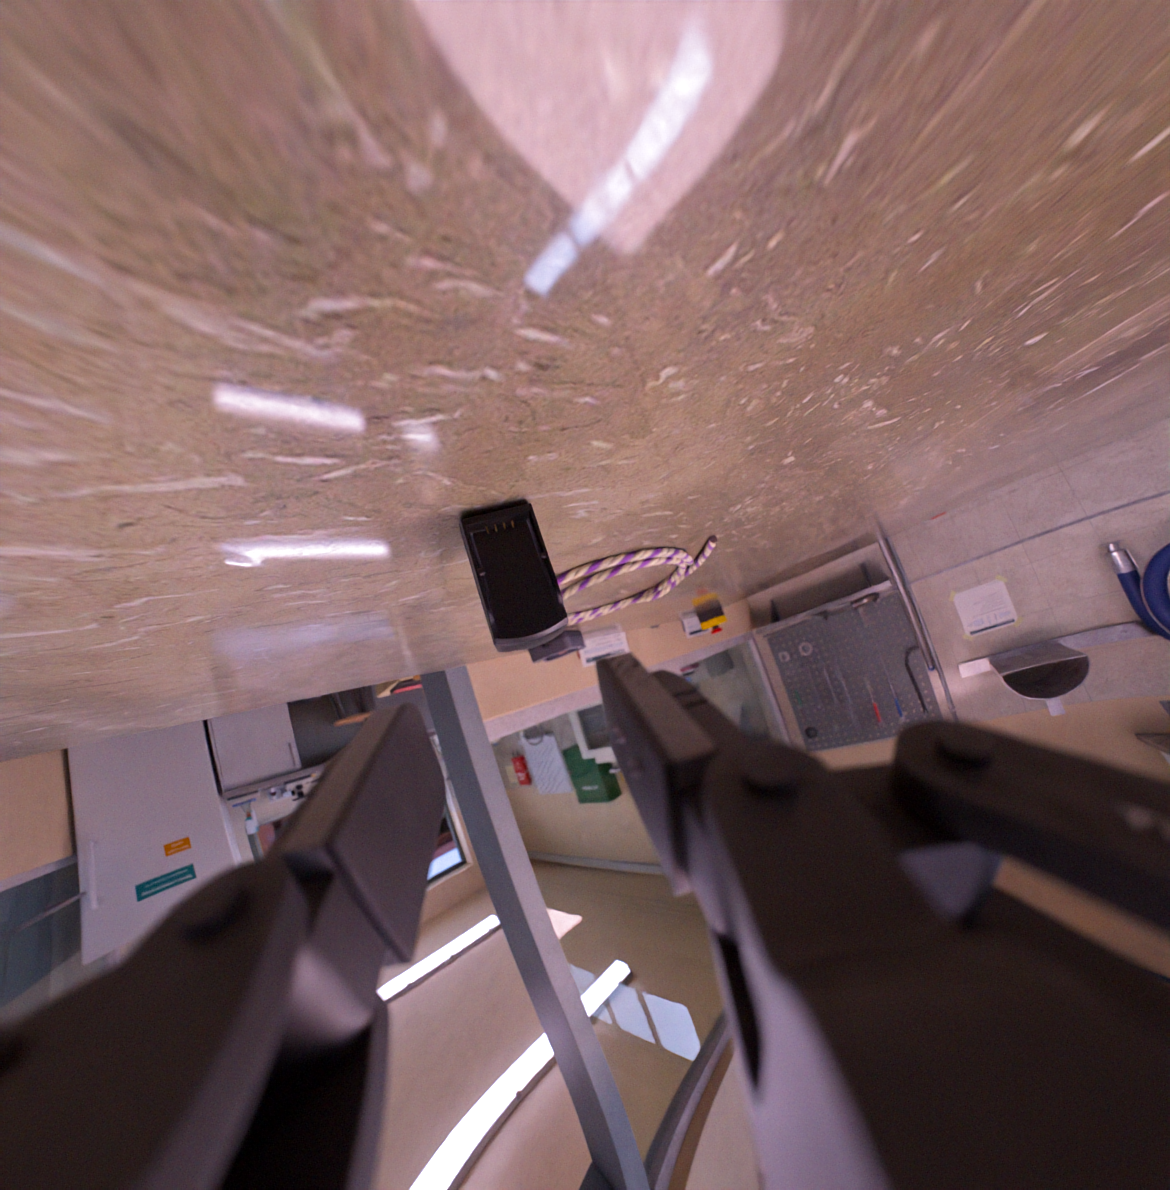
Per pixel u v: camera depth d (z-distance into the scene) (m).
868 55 0.071
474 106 0.060
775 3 0.062
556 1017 0.701
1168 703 1.069
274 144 0.057
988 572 1.348
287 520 0.159
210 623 0.215
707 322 0.131
